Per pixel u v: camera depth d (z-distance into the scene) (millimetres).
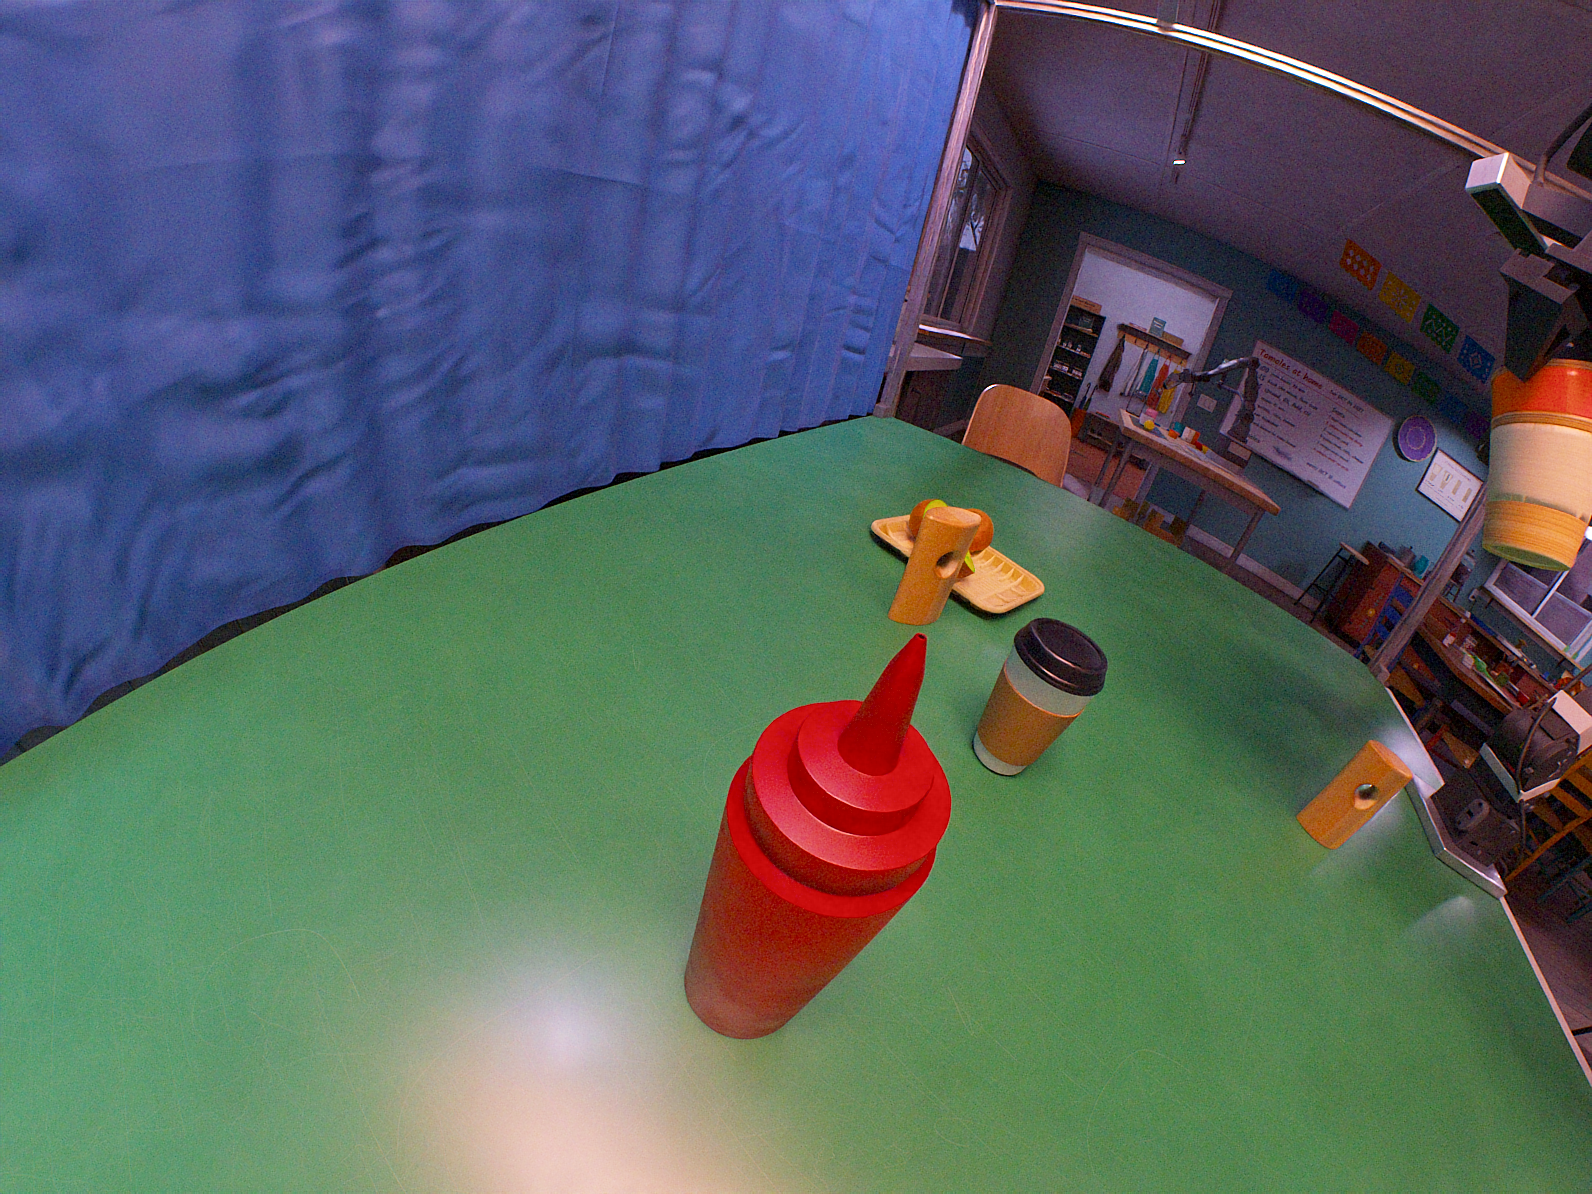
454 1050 162
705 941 155
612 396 543
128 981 115
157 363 189
